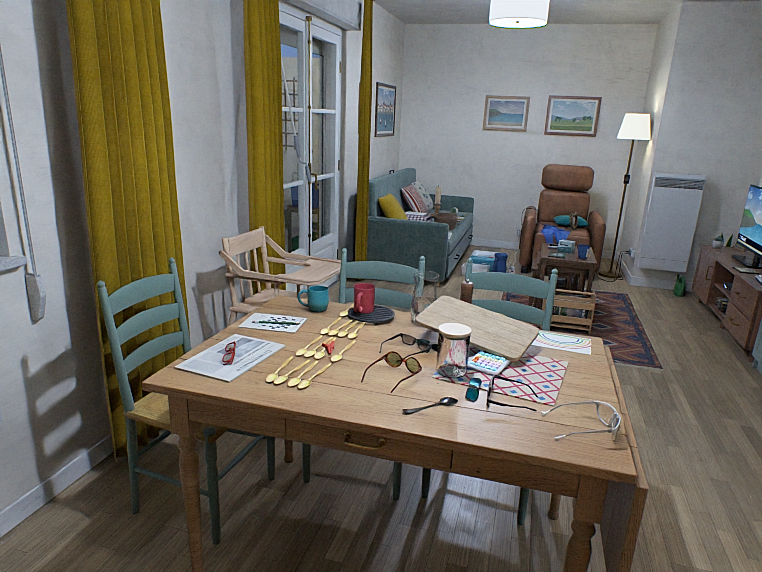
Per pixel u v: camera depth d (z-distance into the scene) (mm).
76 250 2143
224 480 2308
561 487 1335
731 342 4053
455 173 6659
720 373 3527
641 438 2752
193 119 2754
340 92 4640
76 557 1884
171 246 2396
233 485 2279
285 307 2176
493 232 6736
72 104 2044
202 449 2511
